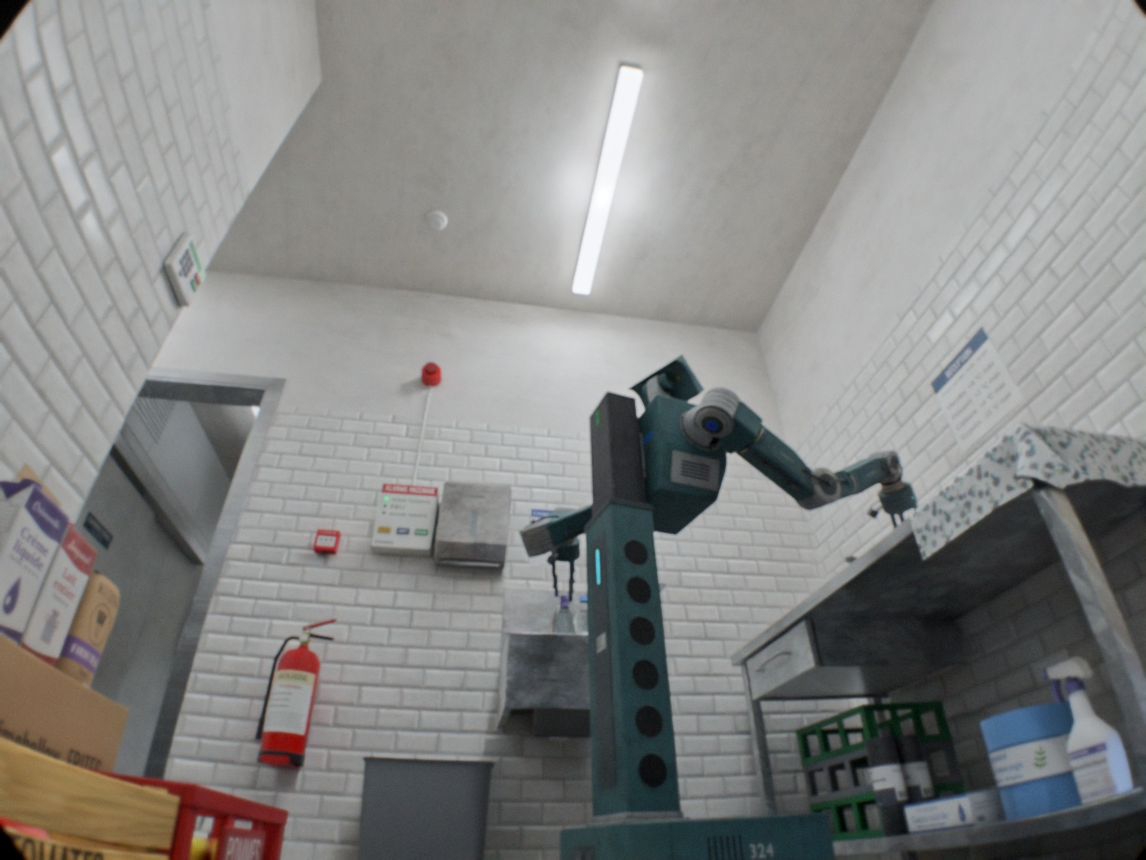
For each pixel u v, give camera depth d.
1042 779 0.987
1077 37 1.496
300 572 2.322
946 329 2.084
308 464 2.611
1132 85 1.324
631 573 1.285
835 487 1.487
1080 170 1.533
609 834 0.942
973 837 1.067
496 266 3.252
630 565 1.296
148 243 1.332
